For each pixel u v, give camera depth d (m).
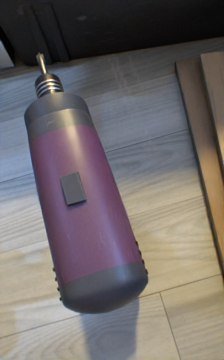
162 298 0.369
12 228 0.417
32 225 0.416
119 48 0.494
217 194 0.391
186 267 0.379
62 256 0.188
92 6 0.419
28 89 0.496
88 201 0.195
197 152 0.414
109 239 0.187
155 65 0.490
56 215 0.196
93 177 0.203
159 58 0.494
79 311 0.187
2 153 0.459
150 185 0.420
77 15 0.430
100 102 0.475
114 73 0.492
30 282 0.390
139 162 0.434
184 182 0.417
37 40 0.456
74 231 0.189
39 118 0.227
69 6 0.416
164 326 0.358
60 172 0.204
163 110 0.460
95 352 0.355
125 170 0.431
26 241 0.409
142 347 0.353
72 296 0.180
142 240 0.395
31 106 0.235
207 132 0.422
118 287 0.178
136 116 0.460
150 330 0.358
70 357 0.356
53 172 0.205
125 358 0.350
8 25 0.433
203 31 0.480
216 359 0.342
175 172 0.424
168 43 0.495
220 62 0.441
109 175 0.213
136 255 0.192
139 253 0.199
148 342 0.354
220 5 0.439
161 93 0.470
